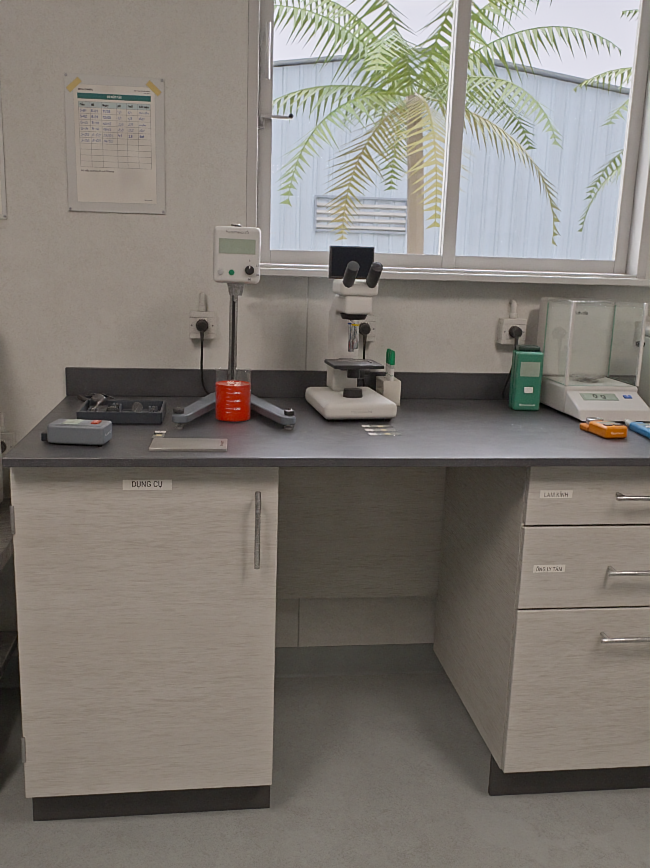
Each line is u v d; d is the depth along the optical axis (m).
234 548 1.755
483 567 2.102
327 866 1.797
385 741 2.269
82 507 1.695
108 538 1.716
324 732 2.303
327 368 2.280
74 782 1.825
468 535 2.225
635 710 1.967
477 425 2.072
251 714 1.844
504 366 2.473
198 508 1.727
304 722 2.349
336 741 2.262
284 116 2.263
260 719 1.849
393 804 2.008
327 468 2.390
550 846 1.881
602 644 1.918
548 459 1.748
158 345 2.332
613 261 2.513
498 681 1.990
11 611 2.444
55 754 1.805
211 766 1.859
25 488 1.672
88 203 2.223
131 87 2.175
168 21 2.157
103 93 2.169
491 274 2.395
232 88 2.212
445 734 2.312
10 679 2.486
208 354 2.355
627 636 1.921
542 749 1.958
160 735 1.827
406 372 2.420
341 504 2.419
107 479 1.689
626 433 1.962
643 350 2.348
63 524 1.698
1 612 2.441
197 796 1.949
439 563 2.498
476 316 2.429
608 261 2.511
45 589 1.723
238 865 1.792
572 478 1.818
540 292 2.438
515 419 2.168
